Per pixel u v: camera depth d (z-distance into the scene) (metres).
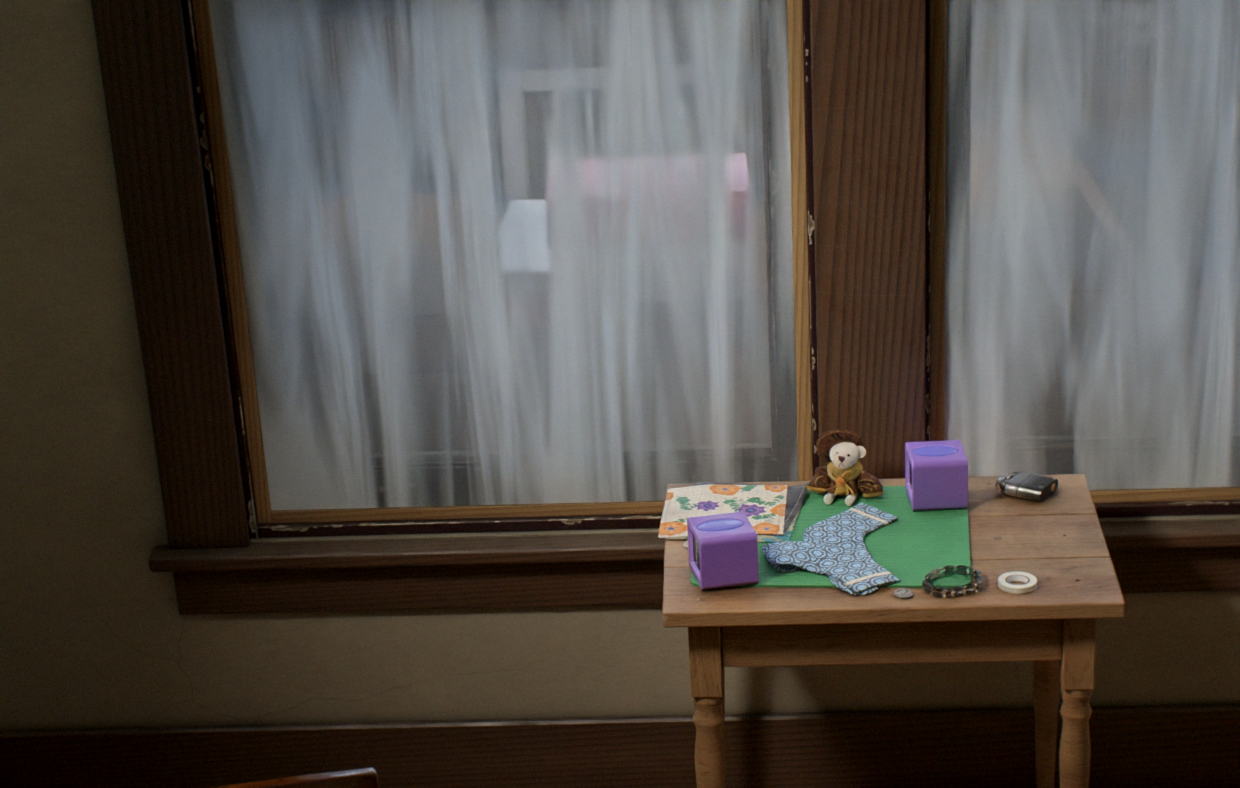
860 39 3.500
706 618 3.367
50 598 3.925
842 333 3.684
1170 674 3.927
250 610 3.906
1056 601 3.350
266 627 3.936
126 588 3.914
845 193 3.594
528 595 3.882
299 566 3.833
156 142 3.591
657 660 3.942
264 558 3.830
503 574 3.868
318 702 3.990
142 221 3.641
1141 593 3.870
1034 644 3.410
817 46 3.506
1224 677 3.927
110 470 3.830
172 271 3.672
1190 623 3.889
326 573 3.876
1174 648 3.908
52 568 3.903
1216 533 3.771
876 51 3.507
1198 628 3.892
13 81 3.579
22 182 3.642
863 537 3.536
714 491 3.680
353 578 3.878
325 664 3.961
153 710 4.004
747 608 3.367
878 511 3.598
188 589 3.894
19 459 3.827
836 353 3.697
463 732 3.985
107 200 3.649
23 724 4.021
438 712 3.992
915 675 3.941
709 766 3.498
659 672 3.951
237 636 3.944
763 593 3.404
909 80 3.523
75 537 3.879
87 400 3.783
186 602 3.903
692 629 3.408
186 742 4.006
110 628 3.944
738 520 3.428
